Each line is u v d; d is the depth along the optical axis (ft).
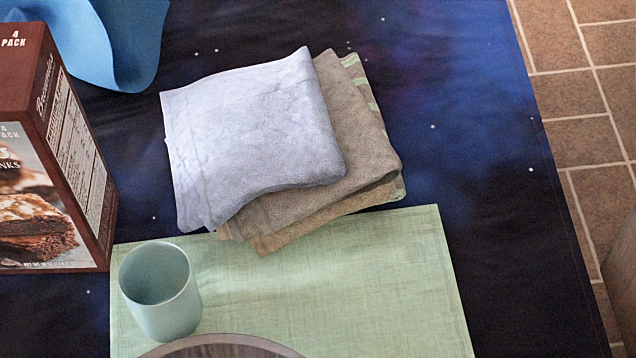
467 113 3.410
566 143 6.209
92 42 3.494
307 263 3.066
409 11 3.714
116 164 3.322
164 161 3.324
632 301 4.827
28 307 3.005
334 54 3.441
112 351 2.906
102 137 3.393
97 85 3.496
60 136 2.563
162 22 3.631
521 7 6.936
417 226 3.136
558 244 3.085
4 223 2.777
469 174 3.255
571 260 3.049
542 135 3.344
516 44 3.597
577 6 6.926
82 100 3.496
